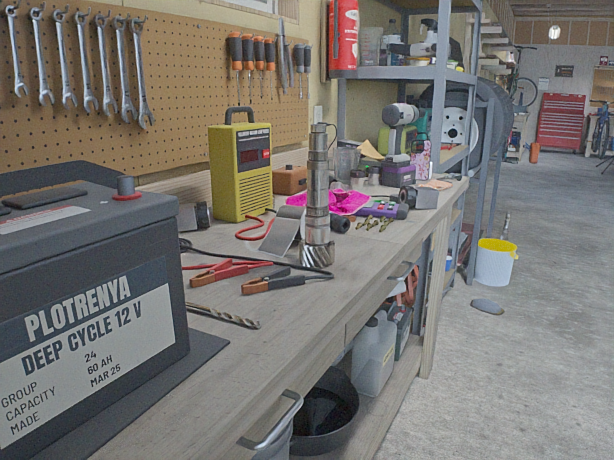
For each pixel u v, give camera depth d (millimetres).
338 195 1193
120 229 408
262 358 529
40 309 350
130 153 950
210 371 503
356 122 2115
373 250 889
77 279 378
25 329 340
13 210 414
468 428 1596
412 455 1479
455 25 3820
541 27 9253
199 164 1190
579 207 4798
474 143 2622
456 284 2836
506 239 3667
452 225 2376
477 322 2361
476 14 2293
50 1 723
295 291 708
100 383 416
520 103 9026
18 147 727
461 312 2473
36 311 347
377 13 2139
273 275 738
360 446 1323
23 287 335
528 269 3070
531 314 2436
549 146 9492
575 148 9233
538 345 2127
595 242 3635
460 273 3009
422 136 2338
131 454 379
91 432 396
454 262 2773
